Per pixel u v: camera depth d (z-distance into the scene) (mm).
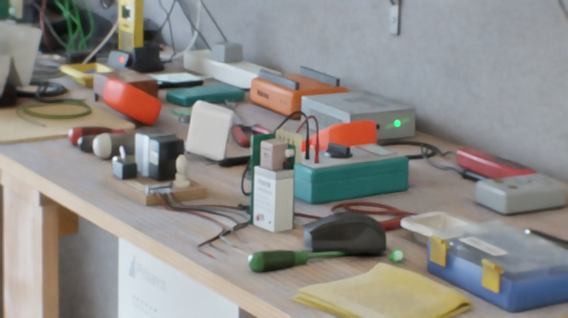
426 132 2593
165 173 2156
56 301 2267
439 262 1819
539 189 2132
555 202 2149
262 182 1995
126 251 3111
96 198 2111
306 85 2695
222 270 1829
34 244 2260
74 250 3780
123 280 3132
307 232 1902
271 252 1828
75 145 2386
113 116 2592
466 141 2508
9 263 2344
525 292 1724
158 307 3014
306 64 2879
